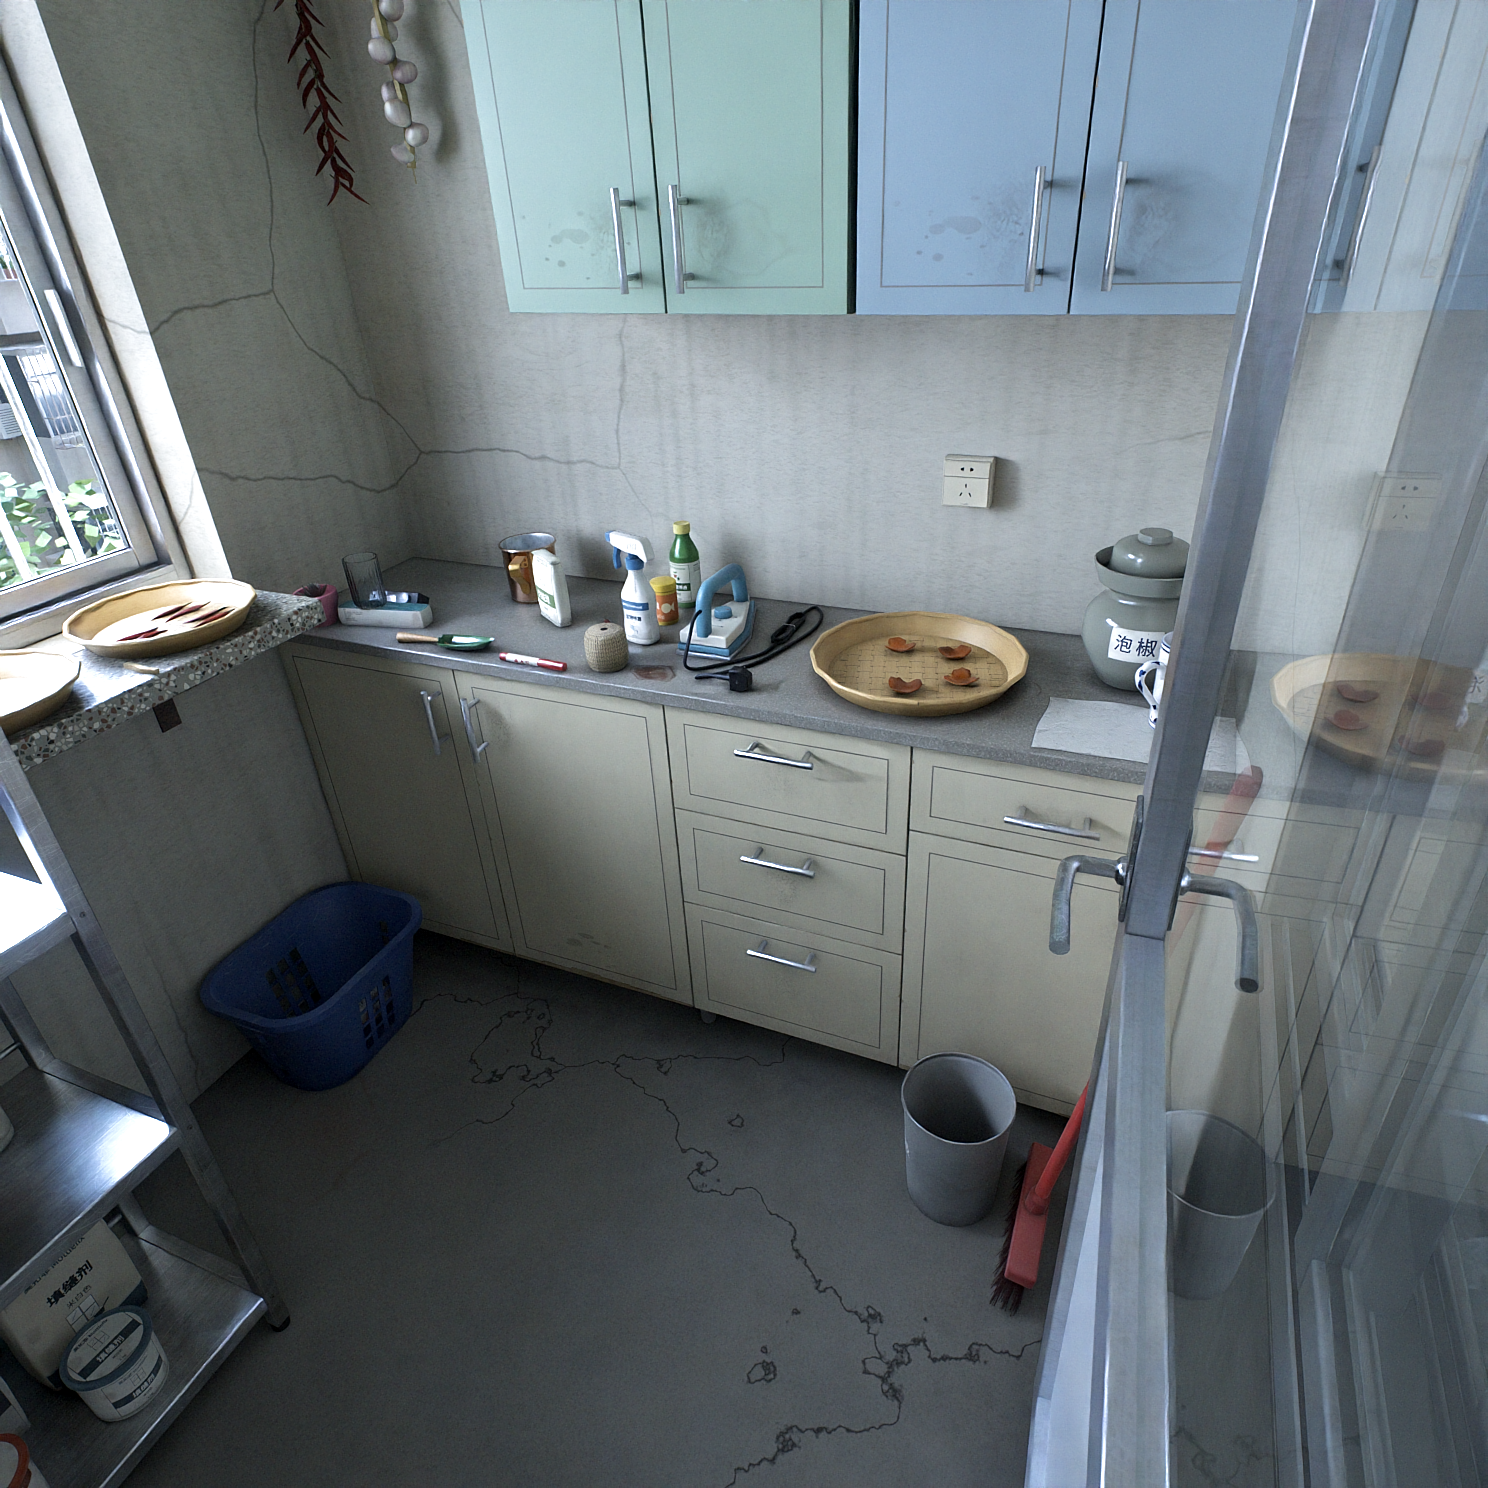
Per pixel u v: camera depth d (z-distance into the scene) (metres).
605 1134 1.875
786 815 1.669
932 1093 1.741
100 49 1.524
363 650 1.873
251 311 1.825
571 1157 1.834
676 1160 1.819
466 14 1.377
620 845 1.869
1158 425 1.550
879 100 1.228
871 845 1.627
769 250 1.366
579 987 2.224
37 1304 1.365
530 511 2.115
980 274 1.276
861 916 1.712
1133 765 1.371
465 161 1.795
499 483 2.112
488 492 2.135
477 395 2.026
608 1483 1.376
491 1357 1.529
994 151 1.206
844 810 1.614
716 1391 1.472
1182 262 1.184
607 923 1.997
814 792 1.621
